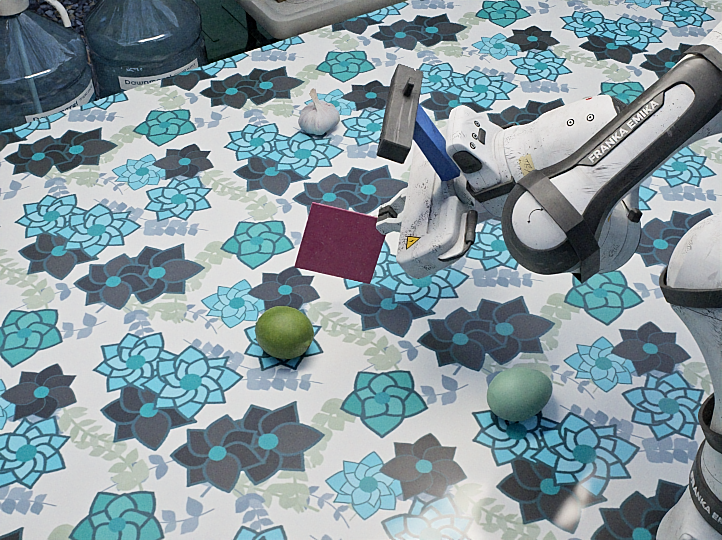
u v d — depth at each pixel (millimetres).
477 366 1203
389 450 1117
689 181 1448
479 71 1673
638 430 1127
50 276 1337
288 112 1601
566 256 954
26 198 1460
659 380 1179
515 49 1721
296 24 2034
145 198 1452
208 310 1283
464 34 1762
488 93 1625
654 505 1055
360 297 1293
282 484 1088
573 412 1148
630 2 1831
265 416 1156
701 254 791
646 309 1264
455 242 1088
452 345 1228
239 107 1615
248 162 1508
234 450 1122
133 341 1247
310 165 1498
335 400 1171
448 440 1124
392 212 1202
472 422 1142
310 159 1509
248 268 1338
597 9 1815
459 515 1053
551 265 965
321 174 1482
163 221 1414
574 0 1841
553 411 1150
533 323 1251
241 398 1177
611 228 987
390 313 1271
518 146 1067
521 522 1045
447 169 1112
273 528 1048
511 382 1107
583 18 1792
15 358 1232
